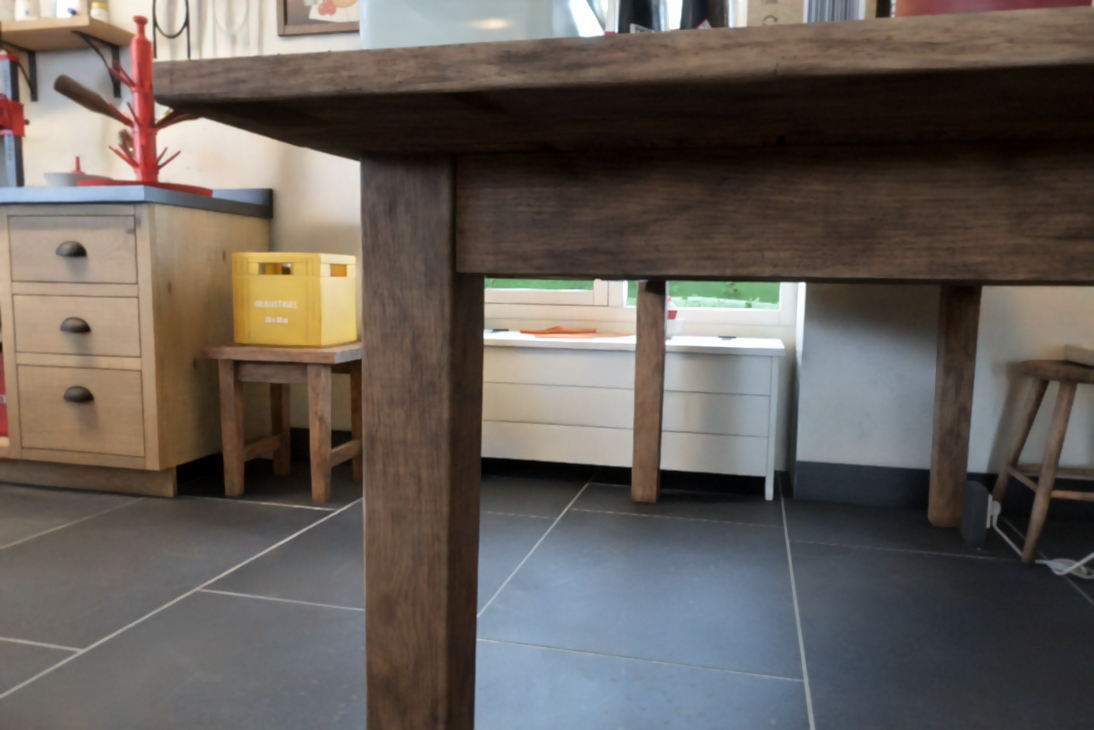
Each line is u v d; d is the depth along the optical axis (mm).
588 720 1176
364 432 683
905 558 1900
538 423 2550
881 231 575
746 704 1228
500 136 567
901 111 465
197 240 2375
